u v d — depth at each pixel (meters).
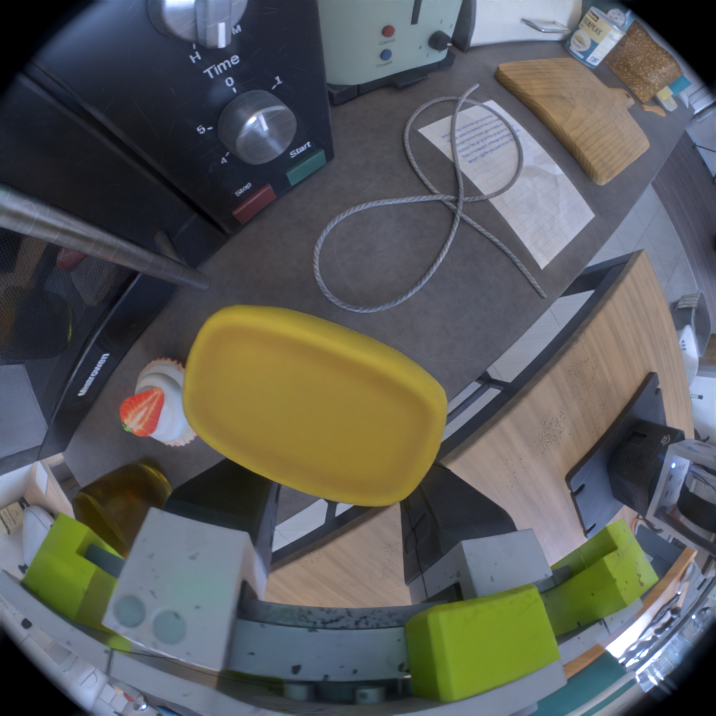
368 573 0.200
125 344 0.177
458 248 0.197
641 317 0.188
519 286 0.198
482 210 0.195
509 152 0.191
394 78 0.168
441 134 0.190
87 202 0.068
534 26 0.126
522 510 0.198
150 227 0.113
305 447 0.057
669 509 0.119
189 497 0.054
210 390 0.057
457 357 0.201
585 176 0.191
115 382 0.202
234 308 0.057
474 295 0.199
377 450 0.057
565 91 0.166
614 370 0.191
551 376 0.191
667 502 0.123
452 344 0.200
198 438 0.204
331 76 0.154
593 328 0.189
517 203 0.194
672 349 0.190
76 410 0.170
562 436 0.194
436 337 0.200
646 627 0.260
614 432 0.185
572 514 0.199
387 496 0.057
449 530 0.059
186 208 0.124
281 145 0.109
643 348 0.190
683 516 0.085
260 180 0.149
